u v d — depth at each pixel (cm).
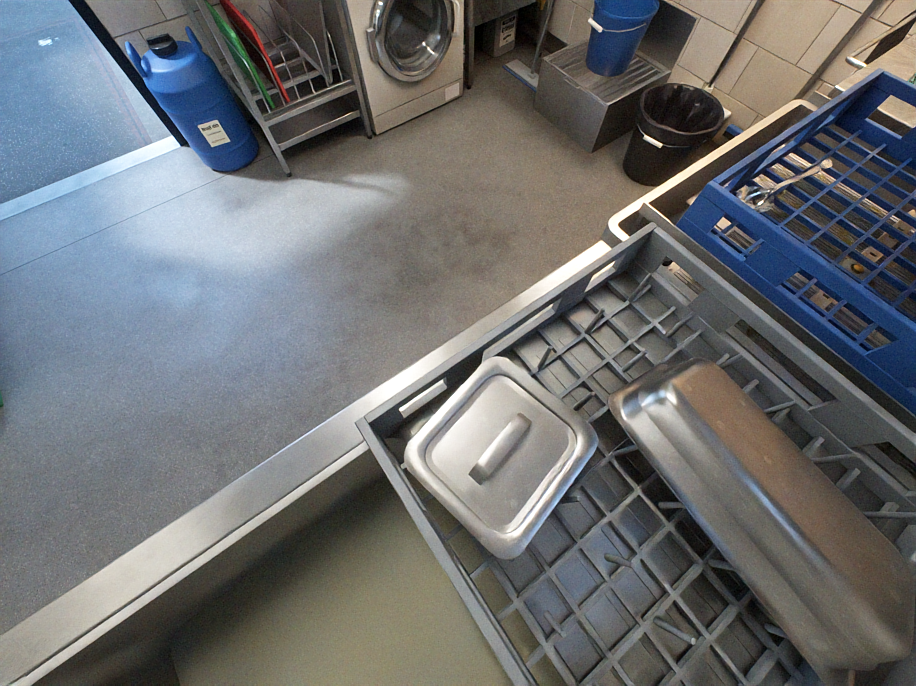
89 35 251.4
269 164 198.0
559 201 186.0
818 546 33.3
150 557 44.7
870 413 42.5
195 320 158.1
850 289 48.7
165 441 136.7
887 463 50.9
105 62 238.1
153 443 136.4
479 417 43.2
